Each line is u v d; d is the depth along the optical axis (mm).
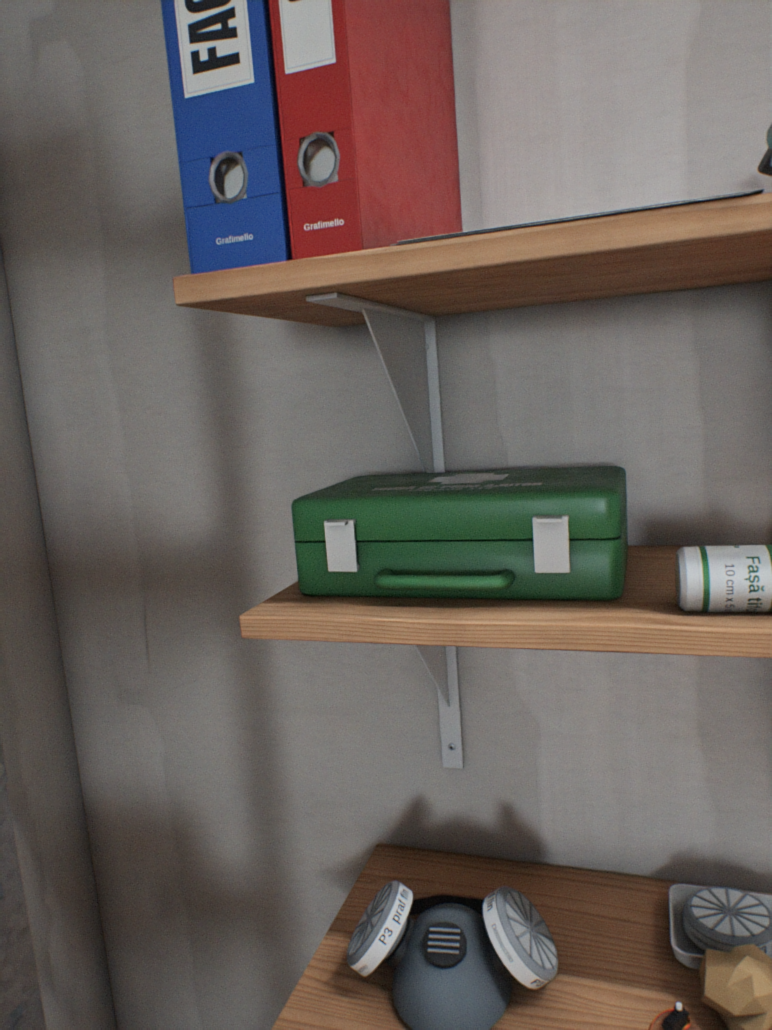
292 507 655
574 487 596
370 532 633
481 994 639
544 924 695
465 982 639
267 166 514
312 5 484
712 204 430
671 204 436
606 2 694
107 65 861
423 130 637
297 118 500
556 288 623
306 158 526
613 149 713
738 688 760
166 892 1045
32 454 996
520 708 837
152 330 902
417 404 761
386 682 883
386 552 631
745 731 765
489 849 878
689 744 785
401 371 714
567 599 594
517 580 600
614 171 716
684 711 781
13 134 916
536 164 736
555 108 722
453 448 811
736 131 679
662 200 707
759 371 706
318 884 963
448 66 716
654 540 762
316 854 956
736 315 704
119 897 1075
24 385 974
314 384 848
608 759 815
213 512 918
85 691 1030
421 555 622
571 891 807
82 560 993
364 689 894
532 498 586
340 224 503
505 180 748
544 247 462
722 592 521
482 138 748
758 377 707
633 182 712
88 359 937
